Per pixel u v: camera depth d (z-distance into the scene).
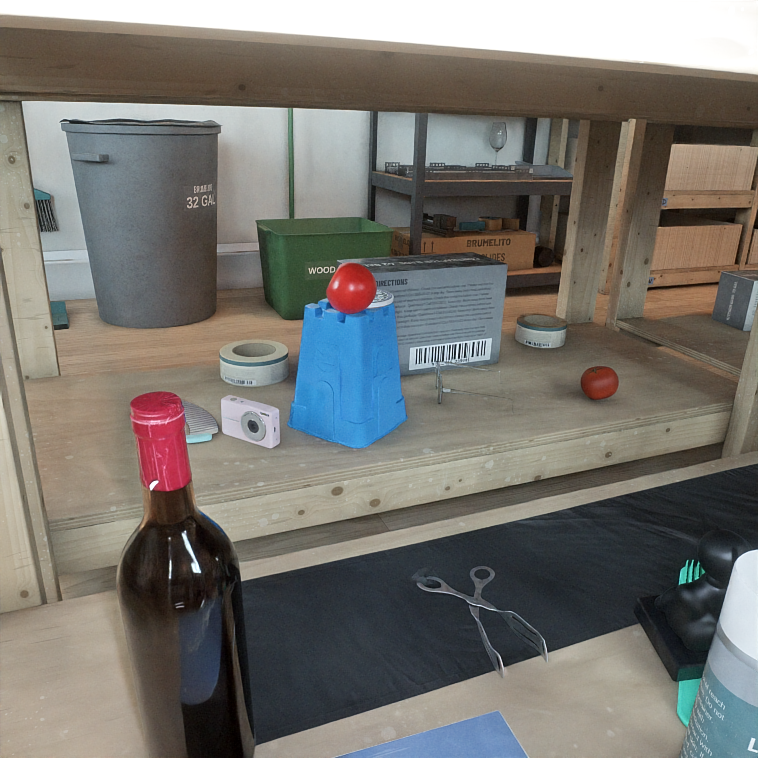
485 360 1.324
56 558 0.801
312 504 0.918
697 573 0.703
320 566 0.717
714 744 0.427
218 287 2.953
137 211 2.229
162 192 2.230
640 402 1.173
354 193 3.059
